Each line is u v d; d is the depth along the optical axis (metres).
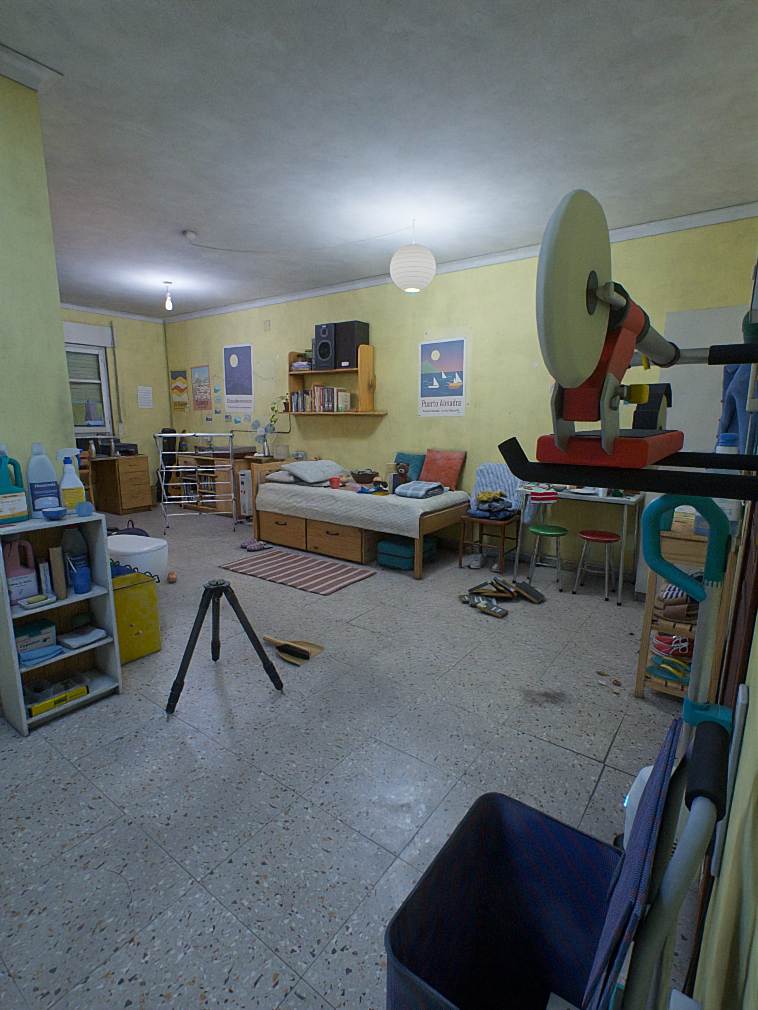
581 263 0.359
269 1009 1.088
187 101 2.132
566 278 0.339
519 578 3.979
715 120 2.243
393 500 4.048
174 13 1.663
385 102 2.130
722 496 0.432
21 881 1.381
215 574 4.027
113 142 2.459
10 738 1.987
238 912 1.300
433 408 4.718
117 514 6.345
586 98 2.094
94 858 1.454
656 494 3.311
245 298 5.771
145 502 6.521
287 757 1.887
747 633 0.872
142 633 2.640
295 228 3.583
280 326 5.739
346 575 4.006
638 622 3.145
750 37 1.751
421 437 4.847
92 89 2.057
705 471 3.129
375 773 1.807
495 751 1.929
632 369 3.683
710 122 2.258
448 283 4.437
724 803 0.420
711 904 0.890
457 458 4.555
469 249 4.011
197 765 1.841
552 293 0.341
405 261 3.324
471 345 4.398
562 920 0.763
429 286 4.551
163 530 5.525
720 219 3.244
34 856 1.460
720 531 0.753
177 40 1.783
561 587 3.682
